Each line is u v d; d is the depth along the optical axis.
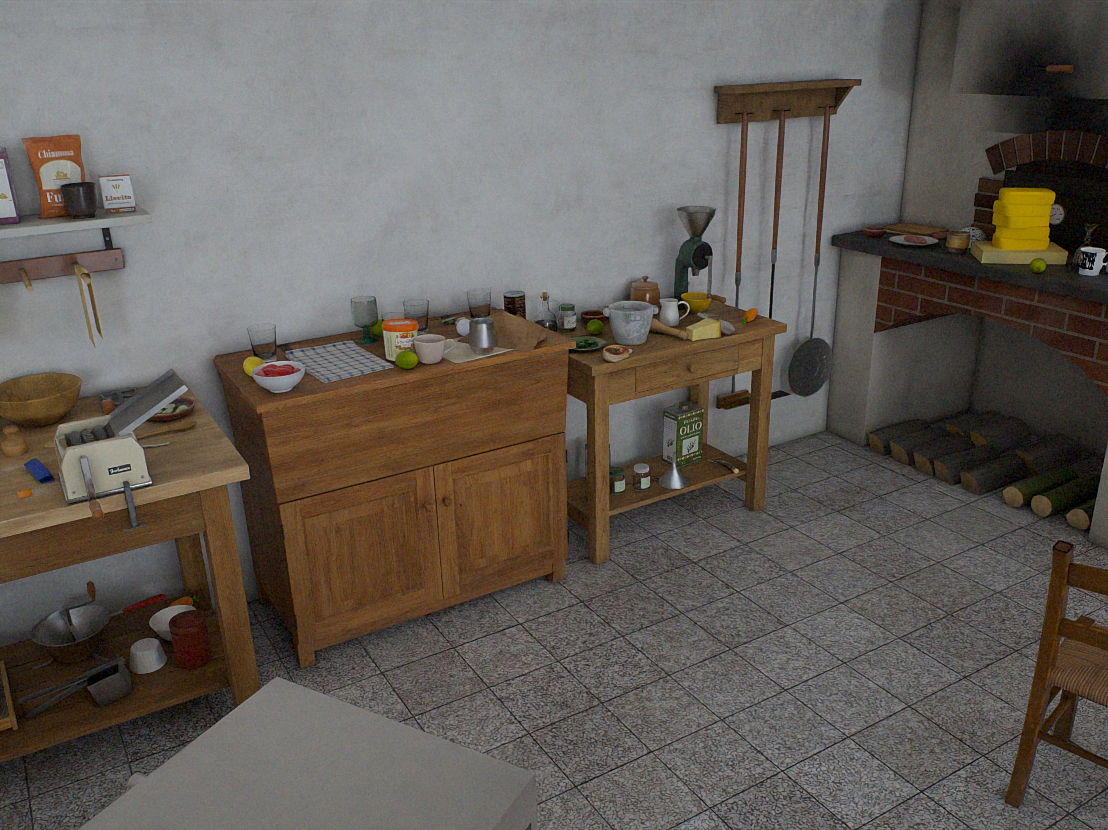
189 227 2.972
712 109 3.857
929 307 4.115
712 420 4.385
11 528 2.211
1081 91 3.474
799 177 4.209
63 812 2.527
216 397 3.178
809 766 2.617
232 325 3.133
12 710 2.583
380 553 3.072
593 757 2.670
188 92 2.856
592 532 3.614
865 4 4.105
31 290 2.531
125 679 2.671
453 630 3.260
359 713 1.863
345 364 2.991
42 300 2.823
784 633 3.196
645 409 4.155
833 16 4.034
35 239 2.766
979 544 3.713
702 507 4.058
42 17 2.614
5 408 2.653
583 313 3.783
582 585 3.506
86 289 2.875
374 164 3.214
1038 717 2.393
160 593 3.282
